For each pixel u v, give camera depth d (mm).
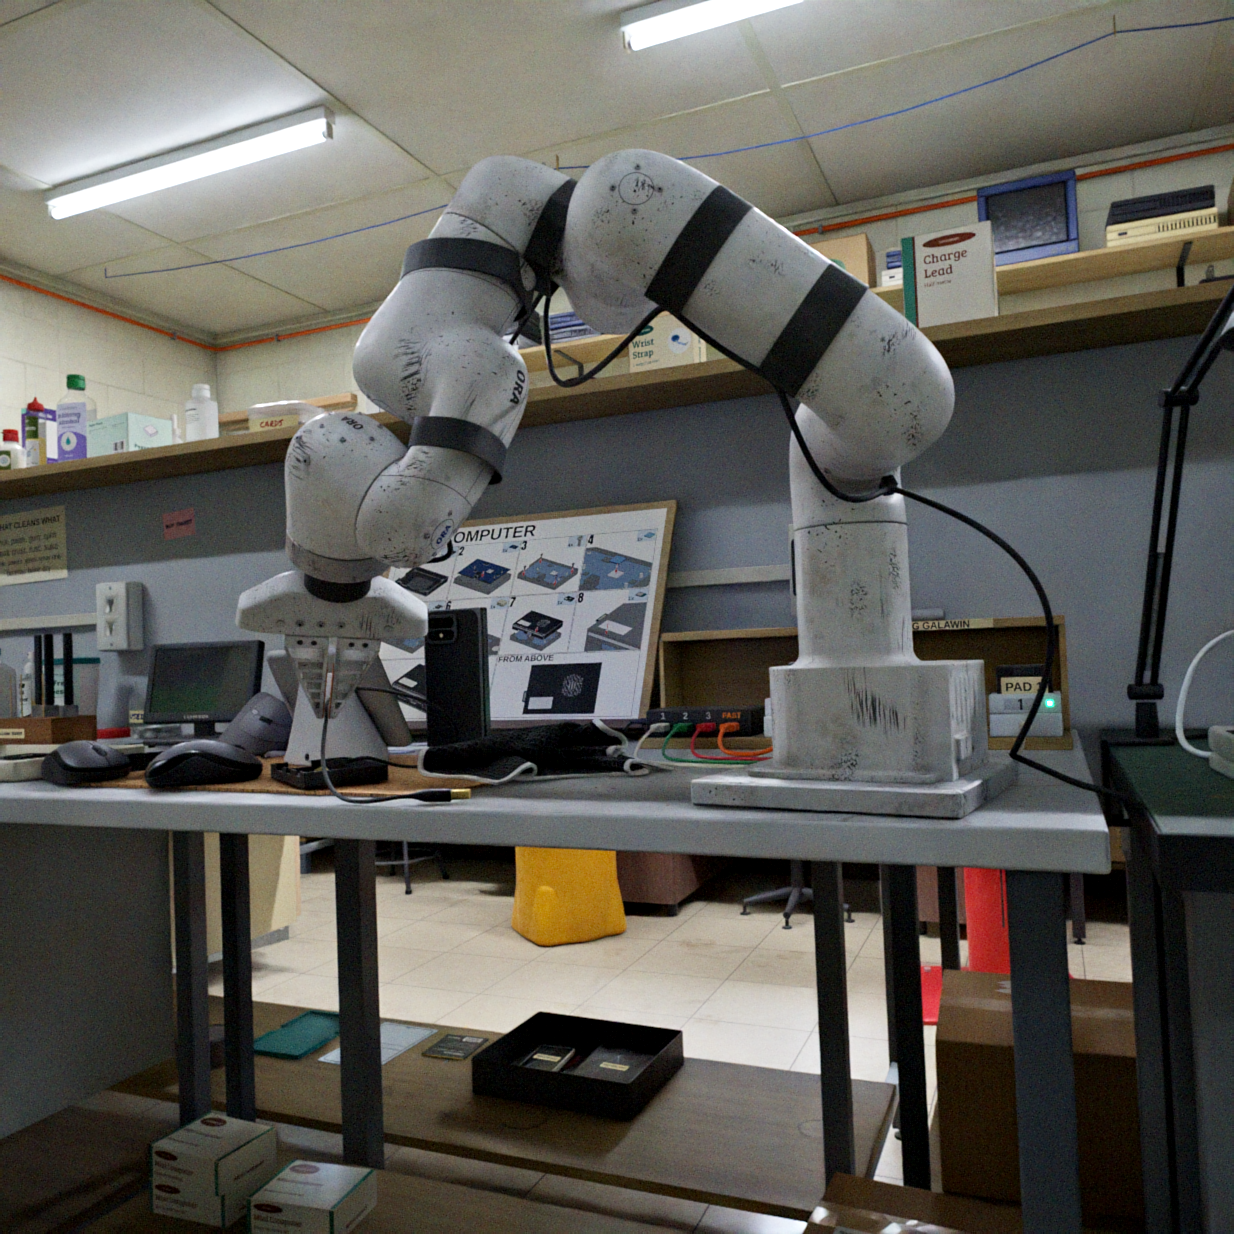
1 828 1357
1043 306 3625
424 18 2664
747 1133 1549
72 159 3327
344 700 830
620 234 596
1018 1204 1292
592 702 1229
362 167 3455
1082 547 1149
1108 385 1141
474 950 3117
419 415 680
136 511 1734
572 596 1314
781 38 2812
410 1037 1991
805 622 715
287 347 4990
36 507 1833
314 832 768
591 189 600
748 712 1064
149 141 3232
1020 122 3322
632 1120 1606
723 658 1213
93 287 4442
